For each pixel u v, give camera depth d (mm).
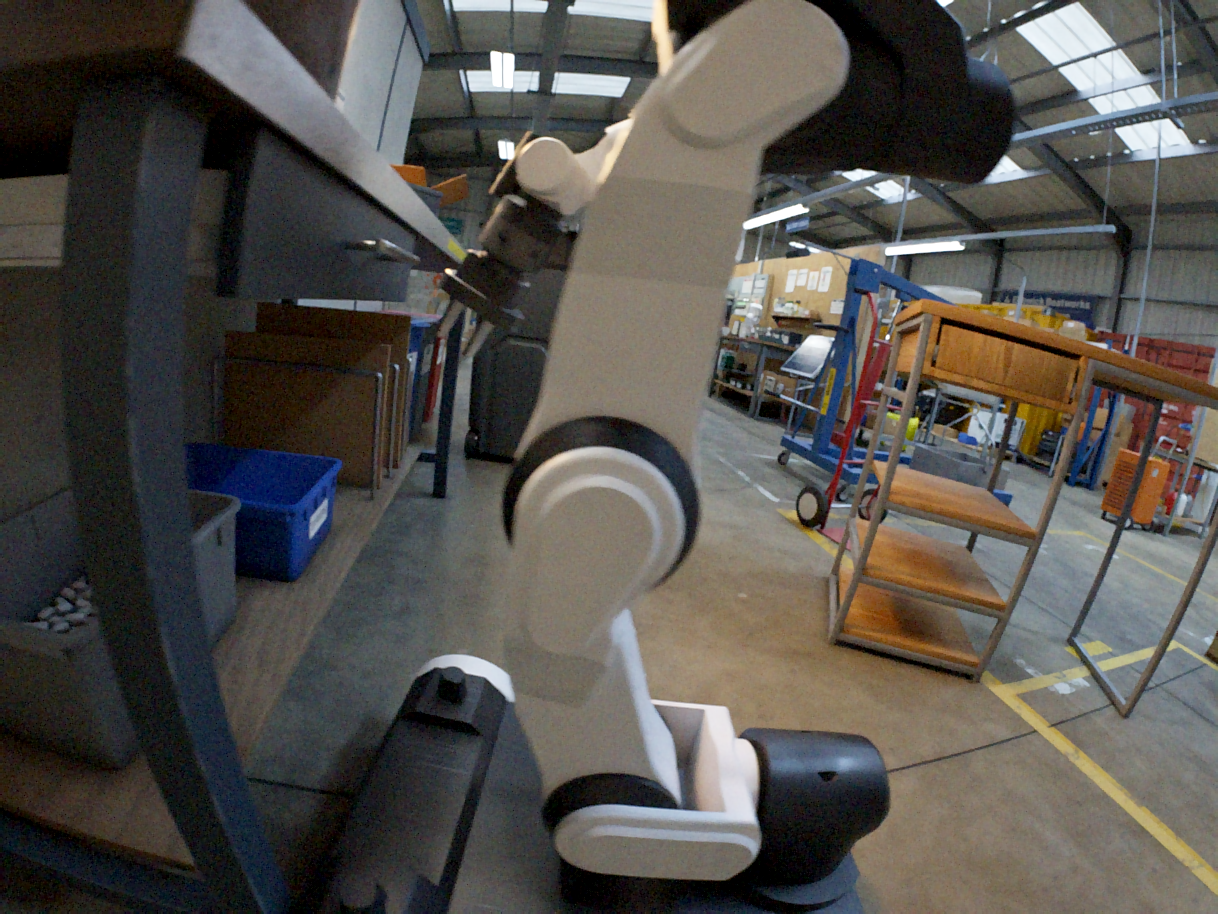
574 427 353
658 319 346
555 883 470
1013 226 9615
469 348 659
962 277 11439
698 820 419
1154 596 1979
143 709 239
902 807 785
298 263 330
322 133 291
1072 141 5820
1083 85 4600
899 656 1327
